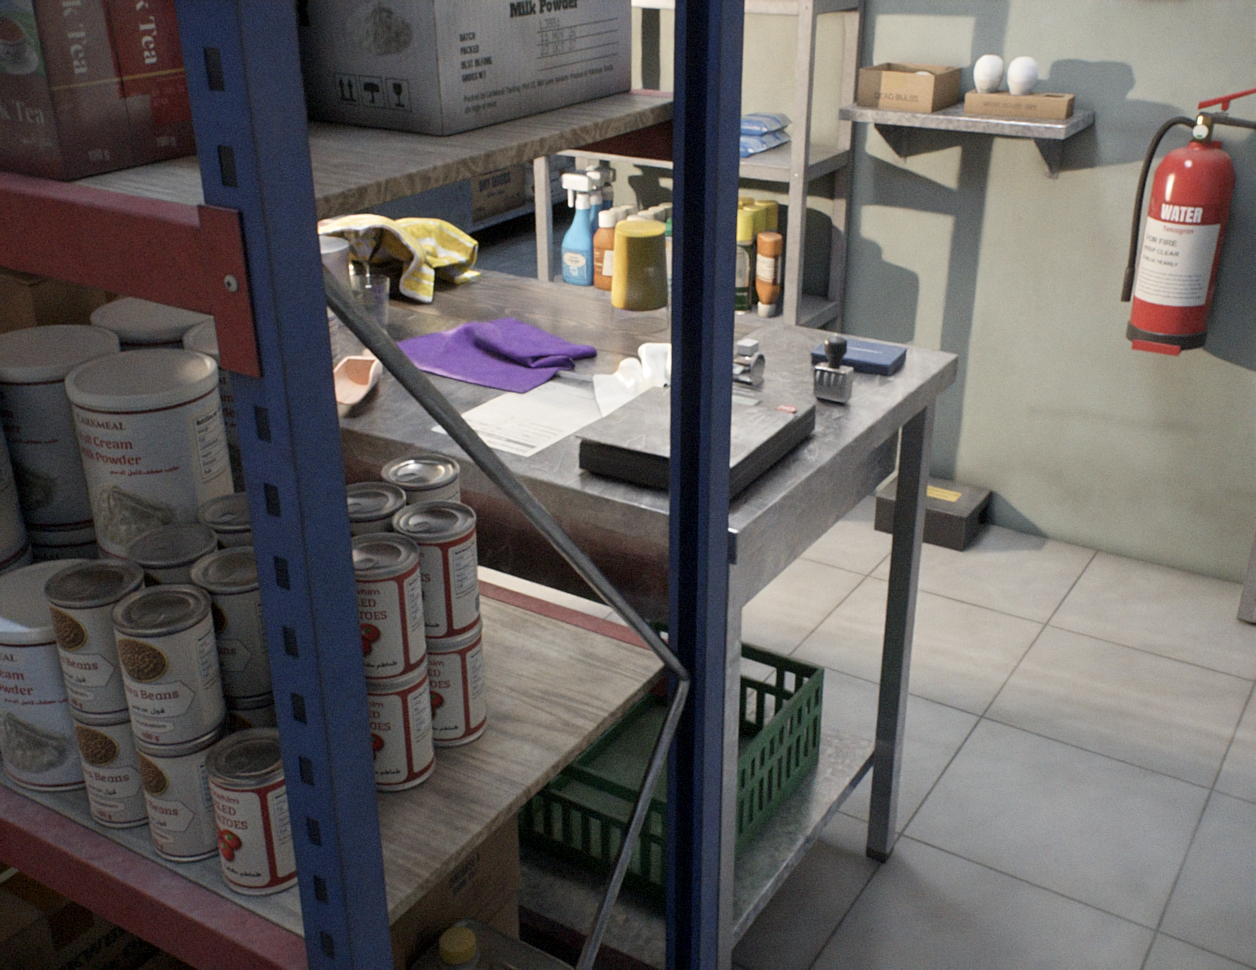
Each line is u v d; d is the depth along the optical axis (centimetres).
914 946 202.0
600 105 112.8
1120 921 207.1
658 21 327.9
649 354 171.0
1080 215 291.2
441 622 120.0
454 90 99.7
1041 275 300.2
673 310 122.7
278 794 105.0
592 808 181.8
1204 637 281.3
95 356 125.8
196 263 77.8
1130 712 256.8
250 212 73.9
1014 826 226.7
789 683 265.6
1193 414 293.8
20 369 122.7
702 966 153.6
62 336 131.4
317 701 87.0
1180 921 207.2
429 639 120.8
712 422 125.2
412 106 100.4
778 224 330.1
